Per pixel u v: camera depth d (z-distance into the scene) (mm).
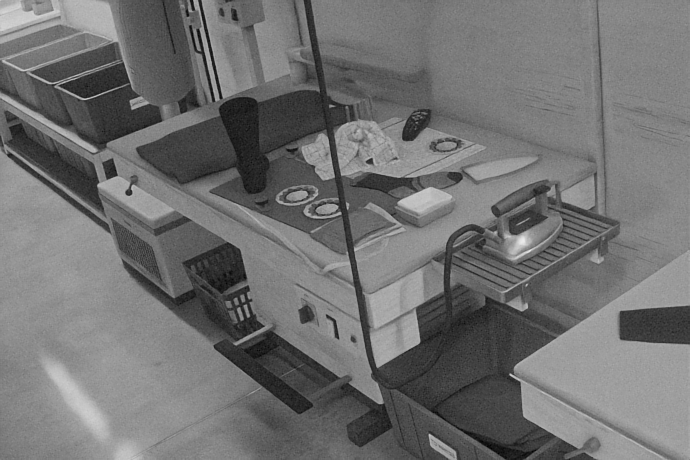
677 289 1917
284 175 2735
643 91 2348
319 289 2342
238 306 3356
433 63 2991
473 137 2784
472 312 2919
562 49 2517
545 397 1749
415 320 2292
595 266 2755
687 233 2415
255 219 2513
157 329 3627
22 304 3969
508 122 2815
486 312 2936
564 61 2529
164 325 3646
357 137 2762
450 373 2899
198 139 3061
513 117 2788
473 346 2934
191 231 3692
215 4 3655
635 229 2563
